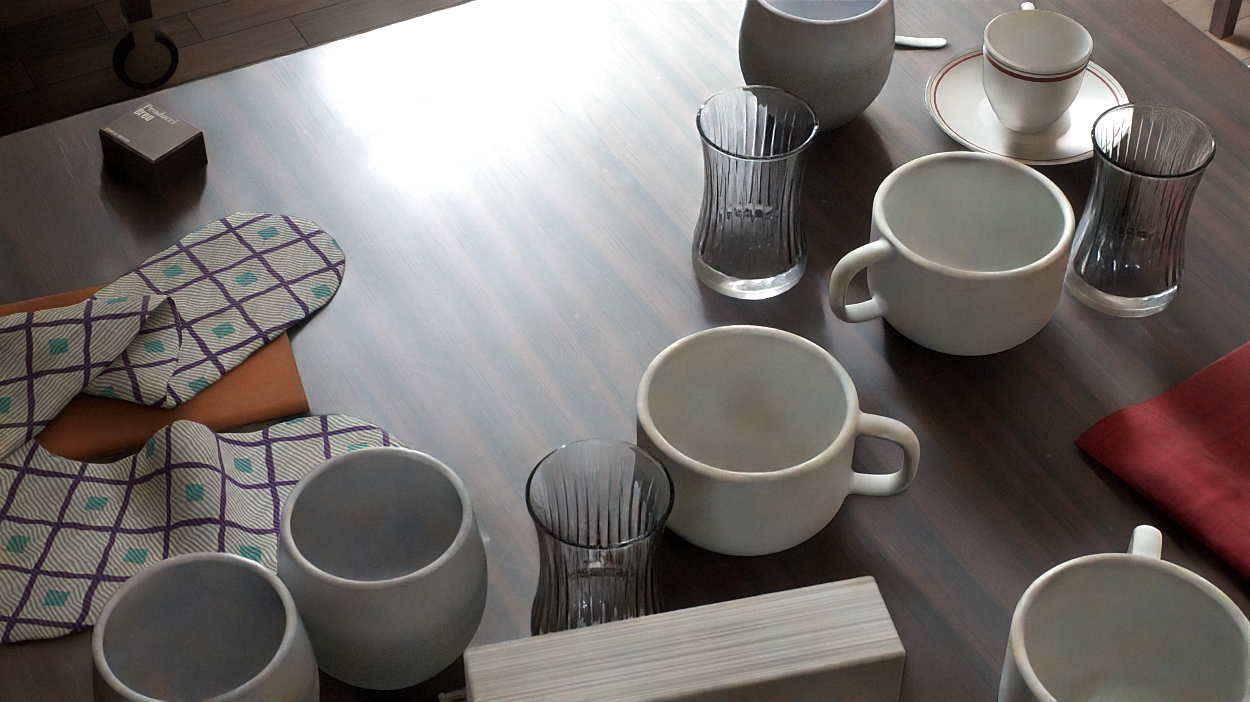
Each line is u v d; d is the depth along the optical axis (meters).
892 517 0.908
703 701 0.679
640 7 1.202
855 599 0.706
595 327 0.998
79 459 0.929
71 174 1.083
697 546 0.895
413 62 1.160
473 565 0.802
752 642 0.692
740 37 1.095
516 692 0.675
